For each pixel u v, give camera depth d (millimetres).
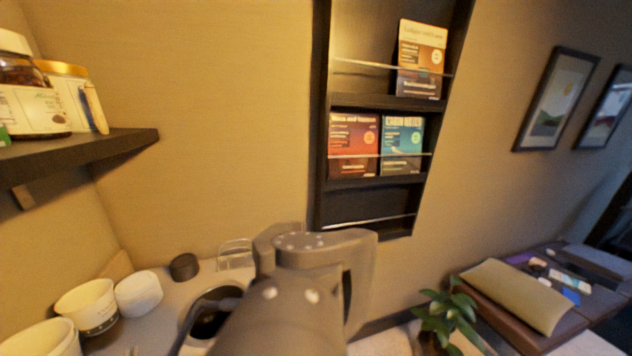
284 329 71
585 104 1183
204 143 603
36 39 426
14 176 208
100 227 563
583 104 1176
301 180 756
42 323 324
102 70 476
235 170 663
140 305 524
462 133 941
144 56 490
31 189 398
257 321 75
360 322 158
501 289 1104
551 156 1273
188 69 527
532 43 877
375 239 183
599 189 1726
